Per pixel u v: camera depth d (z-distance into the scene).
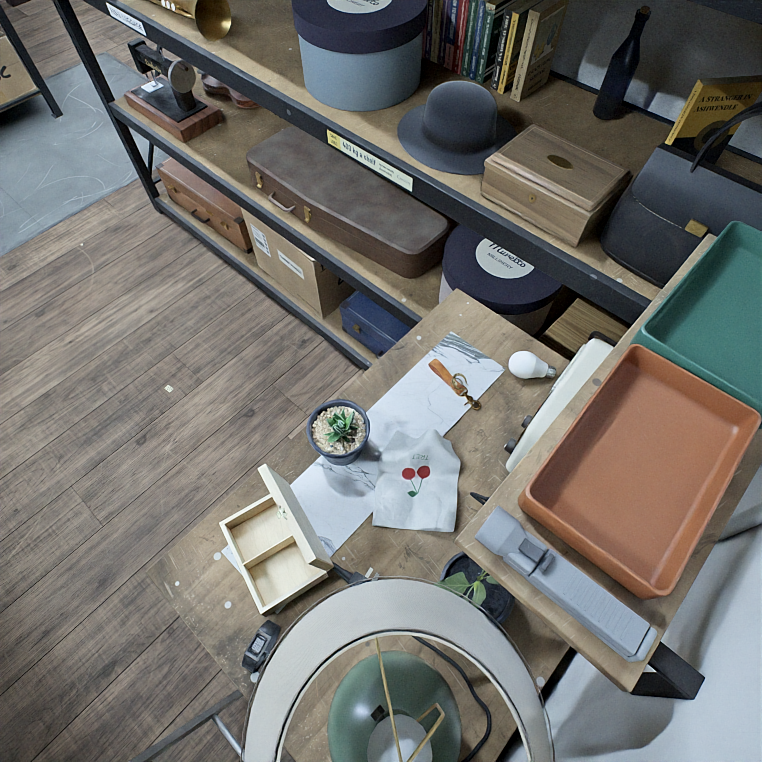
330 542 0.908
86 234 2.605
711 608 0.537
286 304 2.243
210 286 2.413
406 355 1.118
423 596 0.505
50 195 2.764
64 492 1.897
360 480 0.967
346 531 0.918
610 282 0.957
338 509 0.939
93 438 2.011
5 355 2.222
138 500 1.879
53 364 2.194
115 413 2.067
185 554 0.904
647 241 0.899
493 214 1.056
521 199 1.011
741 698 0.392
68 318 2.324
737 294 0.655
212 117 2.033
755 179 1.105
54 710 1.543
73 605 1.695
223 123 2.076
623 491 0.522
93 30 3.695
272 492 0.786
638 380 0.590
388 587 0.538
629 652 0.427
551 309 1.559
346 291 2.172
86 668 1.600
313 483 0.965
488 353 1.118
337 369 2.164
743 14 0.574
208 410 2.069
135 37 3.635
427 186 1.119
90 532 1.819
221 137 2.027
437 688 0.614
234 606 0.859
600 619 0.438
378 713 0.526
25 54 2.835
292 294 2.252
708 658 0.474
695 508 0.510
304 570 0.882
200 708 1.542
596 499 0.518
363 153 1.197
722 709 0.404
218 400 2.093
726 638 0.471
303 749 0.756
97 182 2.815
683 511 0.511
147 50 1.946
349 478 0.970
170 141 2.018
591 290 0.989
